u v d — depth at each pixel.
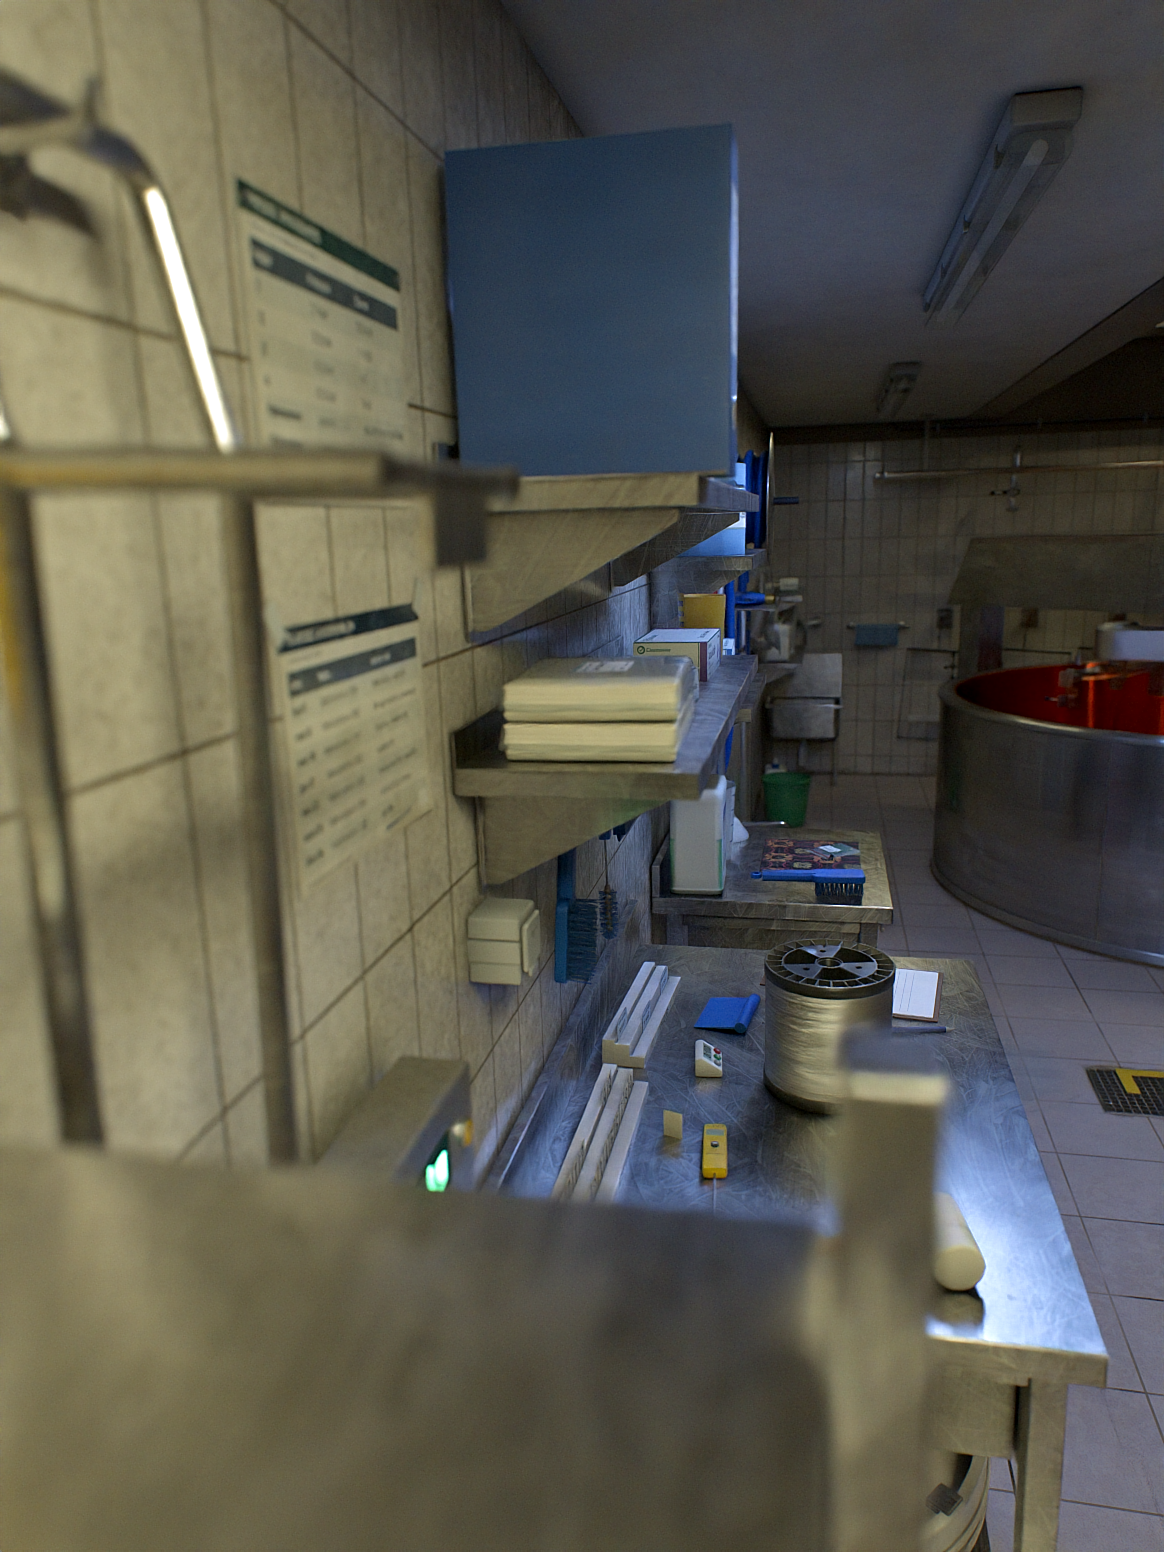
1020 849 4.795
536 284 1.121
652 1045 1.885
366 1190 0.335
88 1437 0.247
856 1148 0.314
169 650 0.683
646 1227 0.314
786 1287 0.288
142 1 0.649
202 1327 0.280
